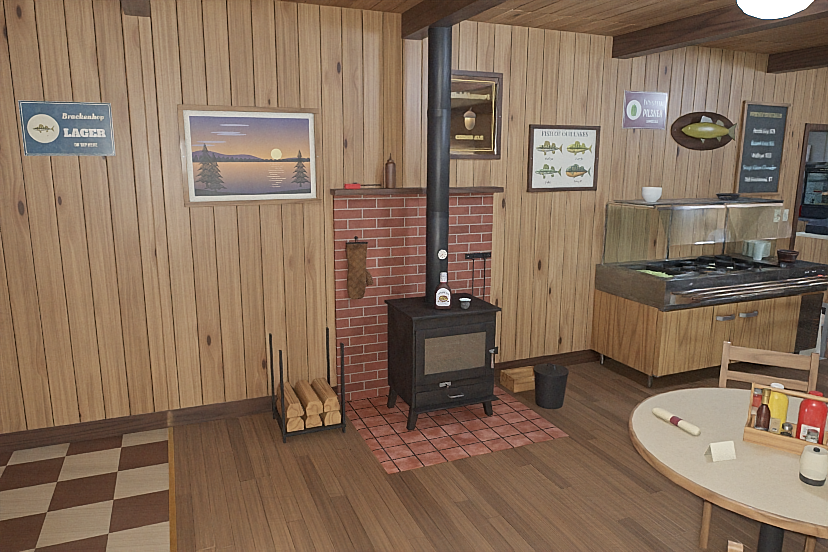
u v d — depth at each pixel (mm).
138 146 3455
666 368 4401
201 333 3795
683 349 4434
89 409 3617
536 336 4838
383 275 4177
